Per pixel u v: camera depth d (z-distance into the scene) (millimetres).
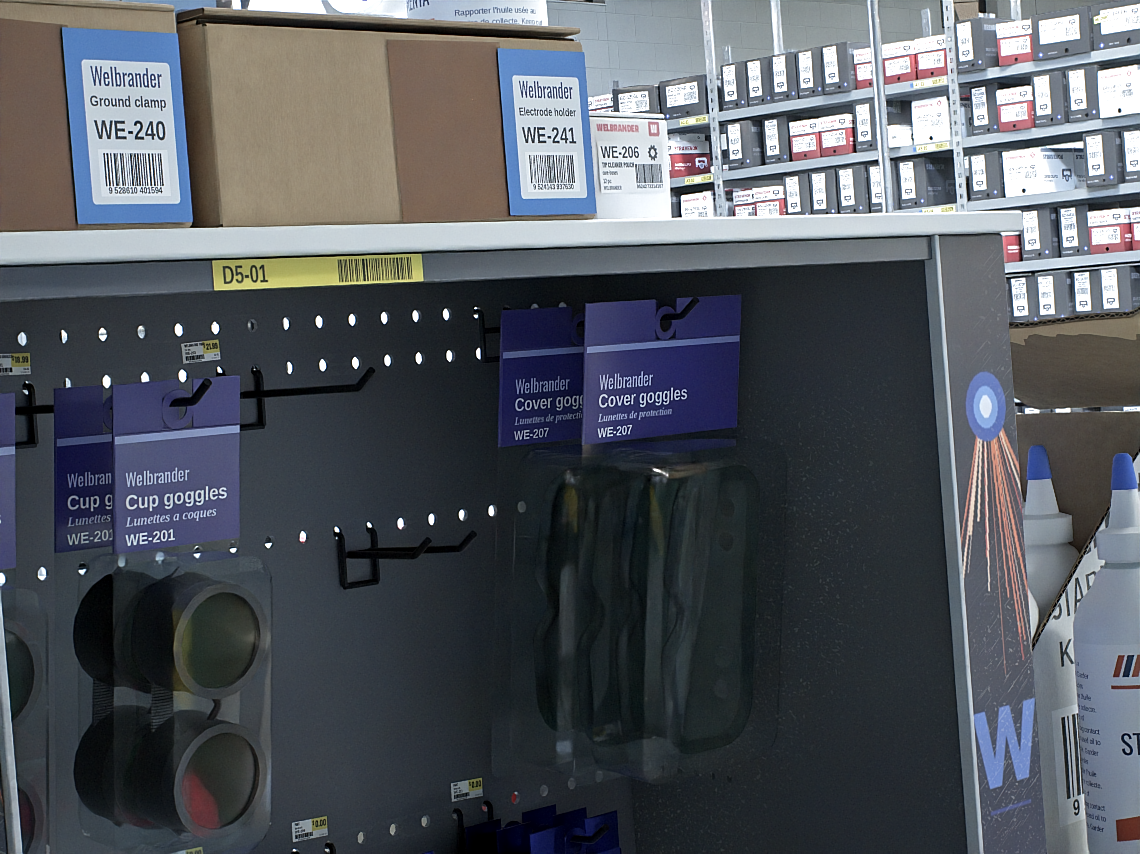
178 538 1186
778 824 1524
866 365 1452
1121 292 8562
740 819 1545
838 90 9326
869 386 1451
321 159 1076
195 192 1046
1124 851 1649
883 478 1449
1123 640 1641
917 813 1450
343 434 1442
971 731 1415
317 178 1074
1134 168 8501
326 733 1424
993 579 1441
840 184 9364
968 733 1416
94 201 987
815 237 1317
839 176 9365
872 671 1465
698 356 1457
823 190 9429
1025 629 1463
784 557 1505
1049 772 1690
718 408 1476
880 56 6186
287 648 1406
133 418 1161
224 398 1199
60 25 979
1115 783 1650
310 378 1425
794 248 1319
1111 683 1646
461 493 1508
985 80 9119
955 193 9254
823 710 1493
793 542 1500
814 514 1487
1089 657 1658
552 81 1176
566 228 1175
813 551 1489
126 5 1003
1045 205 9251
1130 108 8469
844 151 9339
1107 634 1646
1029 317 8865
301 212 1067
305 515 1419
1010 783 1446
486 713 1517
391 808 1458
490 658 1521
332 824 1425
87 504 1203
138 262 1010
